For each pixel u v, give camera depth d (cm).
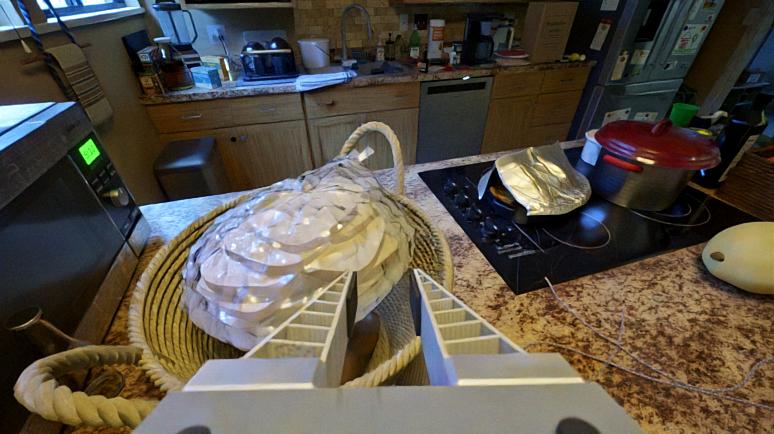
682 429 43.3
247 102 196.6
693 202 87.4
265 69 208.5
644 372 49.7
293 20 231.1
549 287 63.8
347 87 209.6
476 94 241.7
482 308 59.7
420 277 14.6
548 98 263.3
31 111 53.6
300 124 214.1
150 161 177.1
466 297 61.9
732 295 61.9
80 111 59.1
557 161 86.9
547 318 57.9
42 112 53.8
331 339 9.1
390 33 244.0
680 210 84.4
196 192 175.7
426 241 46.0
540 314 58.6
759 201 82.2
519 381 6.7
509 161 79.4
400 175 49.5
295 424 5.0
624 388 47.8
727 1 267.6
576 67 251.4
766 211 80.8
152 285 36.6
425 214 45.7
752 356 51.7
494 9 268.6
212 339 43.0
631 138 78.9
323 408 5.3
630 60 247.7
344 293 12.7
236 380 6.8
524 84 246.9
